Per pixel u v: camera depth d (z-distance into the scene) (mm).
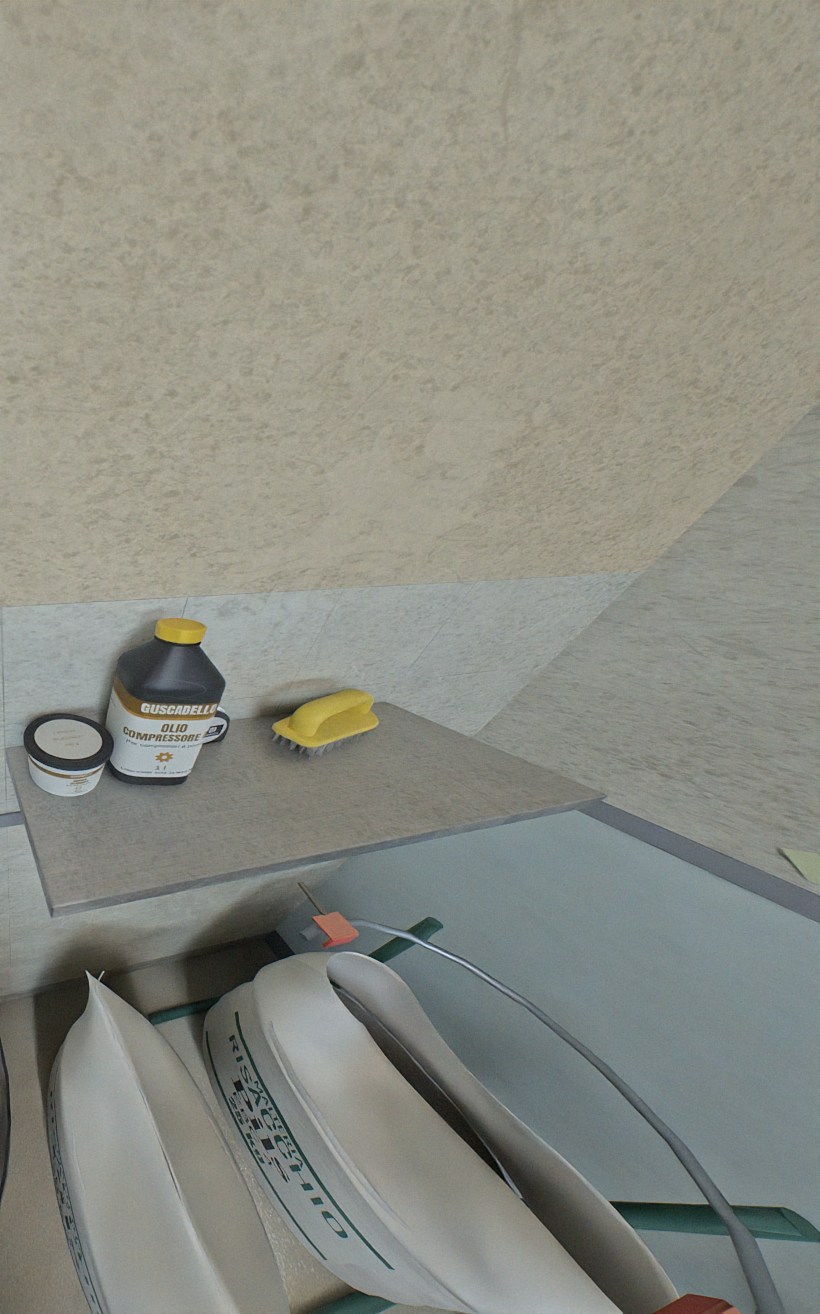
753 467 405
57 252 210
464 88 203
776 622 403
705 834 456
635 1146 535
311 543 355
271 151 203
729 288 292
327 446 304
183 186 204
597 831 535
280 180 210
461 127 211
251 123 196
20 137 184
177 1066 641
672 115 226
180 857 297
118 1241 479
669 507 418
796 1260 433
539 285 265
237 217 215
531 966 616
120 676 349
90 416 259
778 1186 438
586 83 211
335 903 946
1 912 703
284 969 741
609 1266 438
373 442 309
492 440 329
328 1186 585
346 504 338
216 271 227
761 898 428
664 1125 450
